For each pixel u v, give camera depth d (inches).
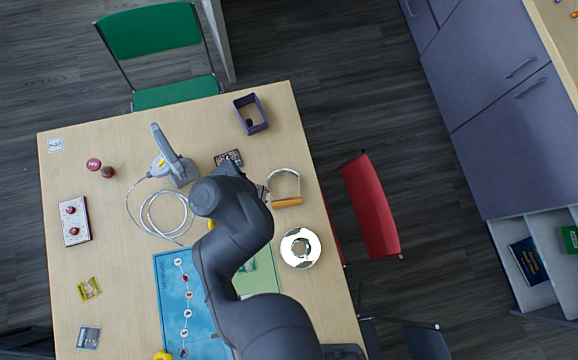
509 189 61.99
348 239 73.95
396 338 69.33
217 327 21.44
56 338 40.82
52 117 78.78
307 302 42.66
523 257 68.68
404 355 68.59
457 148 74.47
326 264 43.86
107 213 44.63
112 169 45.62
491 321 70.68
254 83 82.45
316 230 44.89
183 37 56.34
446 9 67.40
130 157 46.58
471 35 62.35
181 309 41.94
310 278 43.38
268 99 49.31
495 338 69.89
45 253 71.37
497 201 65.86
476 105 65.38
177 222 44.61
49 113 79.00
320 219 45.27
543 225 61.17
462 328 70.17
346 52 85.31
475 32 61.20
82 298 41.91
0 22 84.45
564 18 47.22
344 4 88.80
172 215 44.82
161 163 39.28
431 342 42.91
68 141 46.87
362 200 49.50
